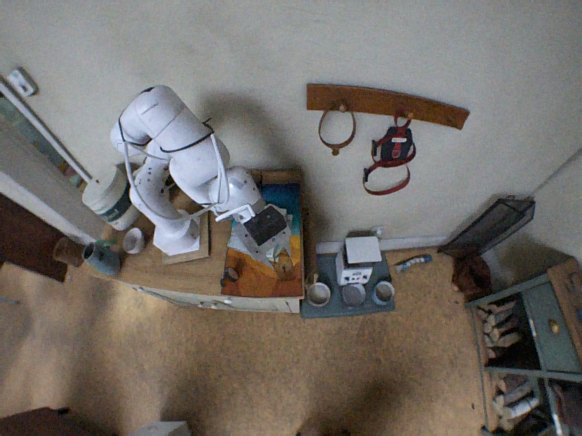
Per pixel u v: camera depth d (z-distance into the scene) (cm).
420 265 136.2
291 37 35.3
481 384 74.6
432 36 30.4
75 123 41.3
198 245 59.2
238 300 72.4
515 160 61.4
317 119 56.6
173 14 25.6
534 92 32.7
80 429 43.8
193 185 33.5
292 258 58.6
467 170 71.8
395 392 87.3
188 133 25.8
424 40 31.9
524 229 90.2
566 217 56.4
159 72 37.6
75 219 108.9
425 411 75.8
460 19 24.4
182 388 87.2
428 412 74.9
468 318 108.4
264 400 88.4
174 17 26.3
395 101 47.9
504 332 78.8
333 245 133.3
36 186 69.6
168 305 119.4
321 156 69.7
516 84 33.2
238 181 36.3
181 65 37.6
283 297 52.4
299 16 30.7
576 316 33.8
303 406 86.5
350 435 73.2
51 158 189.7
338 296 126.2
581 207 46.9
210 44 34.5
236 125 57.1
